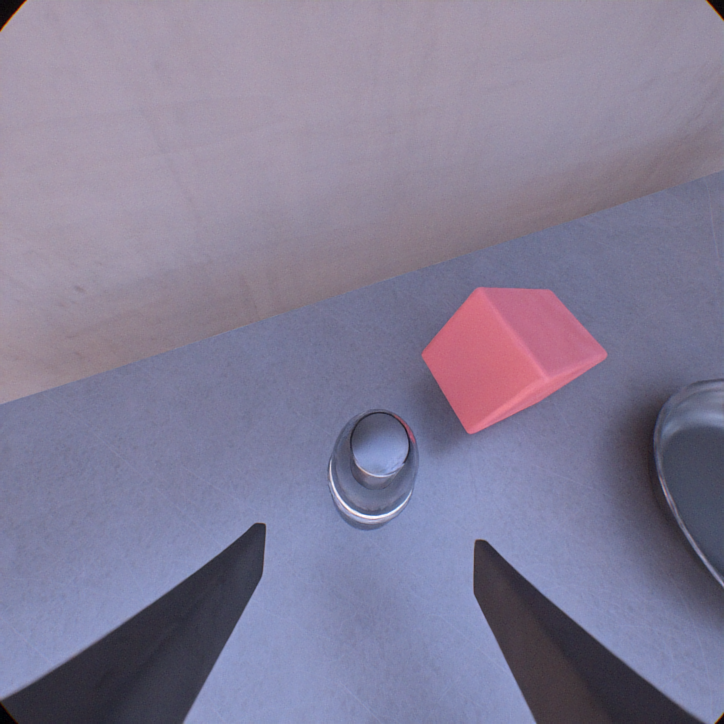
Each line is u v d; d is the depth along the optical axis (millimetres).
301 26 262
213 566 64
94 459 273
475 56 337
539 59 369
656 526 263
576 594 240
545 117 439
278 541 249
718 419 299
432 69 329
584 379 324
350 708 207
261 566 86
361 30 280
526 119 428
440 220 520
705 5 395
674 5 383
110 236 332
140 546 245
